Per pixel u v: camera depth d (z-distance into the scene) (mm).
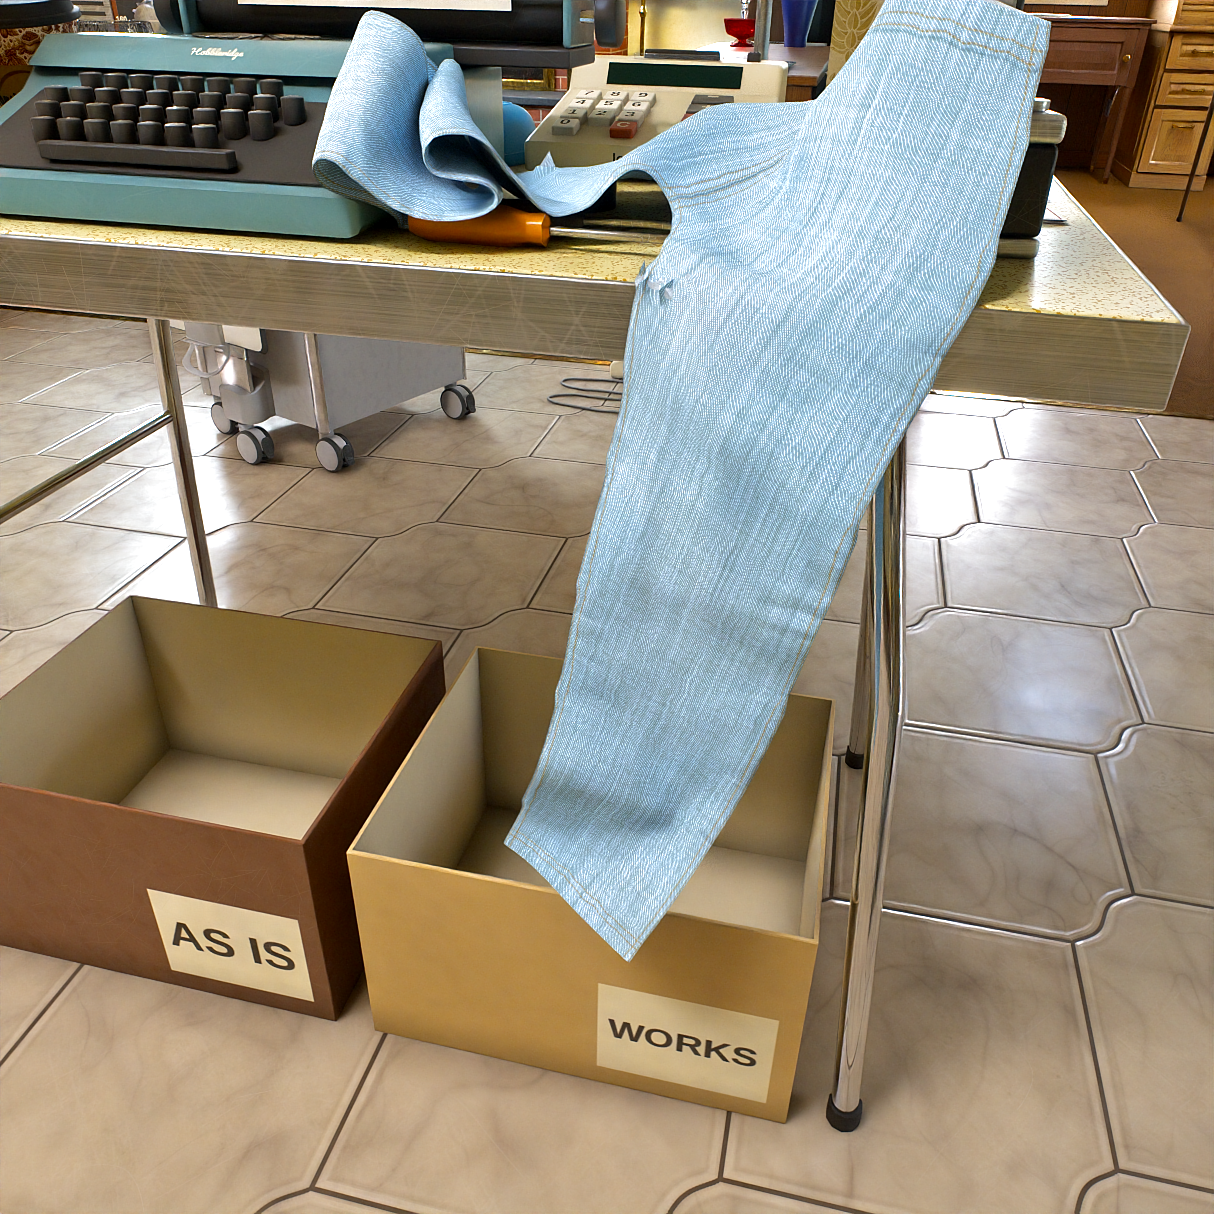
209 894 945
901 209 522
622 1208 854
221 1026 996
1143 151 5352
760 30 2290
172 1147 892
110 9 977
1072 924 1124
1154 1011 1029
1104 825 1259
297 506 1980
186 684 1279
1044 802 1293
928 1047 990
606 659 665
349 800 962
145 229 630
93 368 2652
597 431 2340
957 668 1545
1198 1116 934
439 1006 950
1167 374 504
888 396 520
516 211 594
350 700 1228
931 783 1320
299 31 760
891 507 653
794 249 548
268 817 1239
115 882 970
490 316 569
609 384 2616
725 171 622
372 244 605
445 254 586
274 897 925
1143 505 2051
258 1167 878
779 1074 887
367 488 2055
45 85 707
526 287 556
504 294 561
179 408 1292
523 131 873
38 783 1114
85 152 622
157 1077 949
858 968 823
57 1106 923
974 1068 971
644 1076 932
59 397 2466
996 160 513
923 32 523
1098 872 1191
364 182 555
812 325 521
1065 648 1598
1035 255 599
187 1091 937
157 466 2130
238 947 977
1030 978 1061
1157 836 1244
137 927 999
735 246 570
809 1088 951
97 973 1046
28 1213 843
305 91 672
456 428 2340
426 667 1116
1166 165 5360
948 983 1054
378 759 1018
